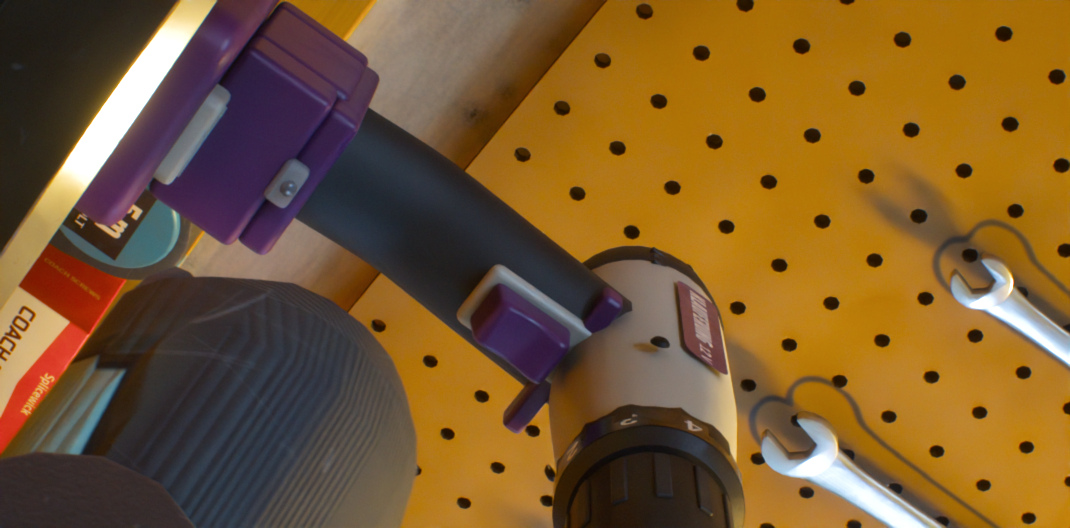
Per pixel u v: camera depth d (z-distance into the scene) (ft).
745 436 2.584
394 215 1.925
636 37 2.306
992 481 2.557
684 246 2.447
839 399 2.528
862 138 2.326
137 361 0.408
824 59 2.280
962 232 2.369
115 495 0.374
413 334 2.586
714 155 2.372
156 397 0.396
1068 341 2.368
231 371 0.402
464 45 2.444
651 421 1.707
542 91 2.365
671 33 2.296
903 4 2.226
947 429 2.525
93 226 2.311
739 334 2.501
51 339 2.449
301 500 0.395
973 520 2.596
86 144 1.395
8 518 0.372
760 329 2.492
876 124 2.313
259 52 1.780
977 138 2.299
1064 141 2.281
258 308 0.417
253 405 0.398
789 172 2.367
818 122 2.325
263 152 1.807
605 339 1.895
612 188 2.420
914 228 2.378
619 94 2.350
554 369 1.934
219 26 1.693
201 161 1.811
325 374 0.411
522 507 2.710
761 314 2.480
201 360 0.403
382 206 1.920
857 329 2.468
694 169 2.387
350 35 2.373
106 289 2.510
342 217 1.924
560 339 1.874
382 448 0.417
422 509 2.742
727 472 1.707
